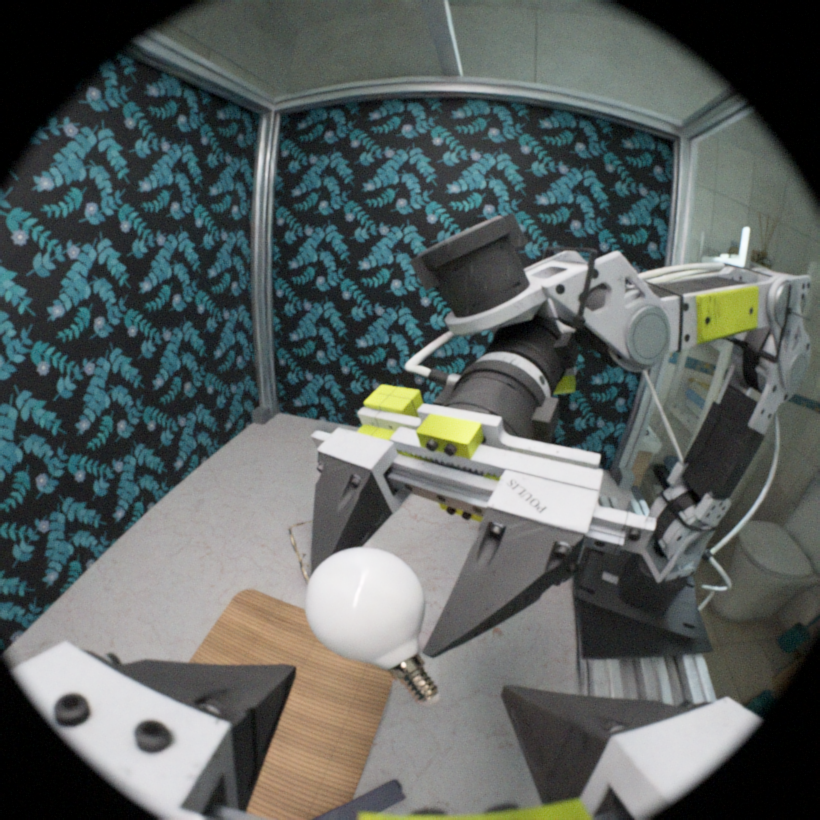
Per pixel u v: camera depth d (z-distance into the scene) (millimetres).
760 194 709
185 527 515
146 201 381
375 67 910
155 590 385
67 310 307
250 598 413
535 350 209
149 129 316
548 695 81
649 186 471
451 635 114
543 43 717
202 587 414
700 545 287
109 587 359
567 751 51
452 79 443
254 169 610
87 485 383
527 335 219
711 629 977
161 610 358
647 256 542
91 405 383
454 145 545
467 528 589
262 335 796
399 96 501
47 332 282
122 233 361
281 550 509
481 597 118
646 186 473
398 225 652
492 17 700
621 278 172
